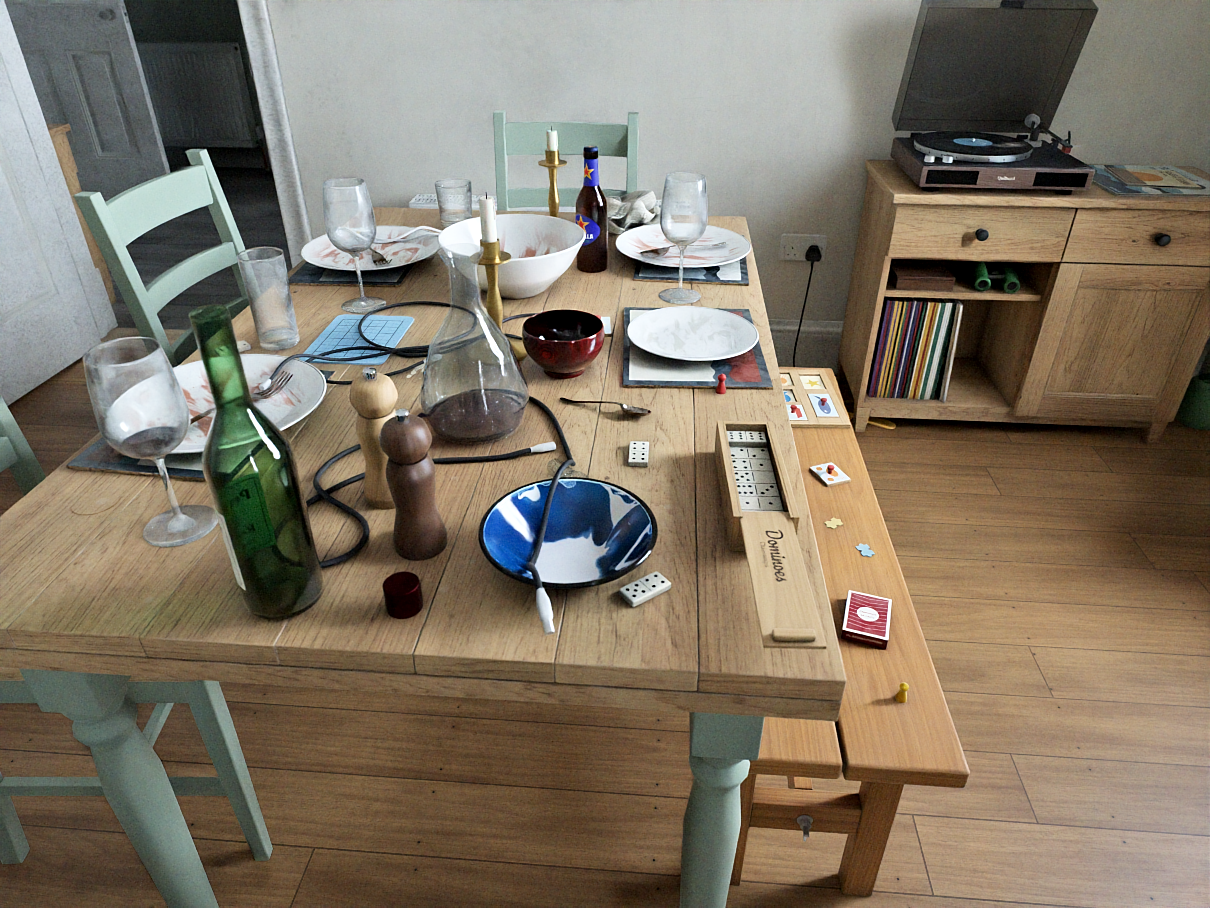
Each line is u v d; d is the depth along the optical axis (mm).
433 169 2640
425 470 808
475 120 2550
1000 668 1734
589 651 743
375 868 1359
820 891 1328
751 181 2581
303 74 2518
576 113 2516
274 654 754
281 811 1446
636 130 2073
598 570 836
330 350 1272
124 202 1498
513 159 2603
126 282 1479
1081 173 2085
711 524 904
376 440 881
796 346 2843
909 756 1009
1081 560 2036
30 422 2594
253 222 4402
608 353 1273
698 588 816
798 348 2847
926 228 2193
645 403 1137
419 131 2581
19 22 4224
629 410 1114
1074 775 1514
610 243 1728
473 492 956
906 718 1058
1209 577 1983
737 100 2460
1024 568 2009
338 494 950
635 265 1613
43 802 1460
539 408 1124
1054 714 1632
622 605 794
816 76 2409
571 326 1248
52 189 2839
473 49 2443
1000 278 2320
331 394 1157
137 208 1540
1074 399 2422
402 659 744
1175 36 2284
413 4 2392
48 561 847
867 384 2547
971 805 1461
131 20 5031
